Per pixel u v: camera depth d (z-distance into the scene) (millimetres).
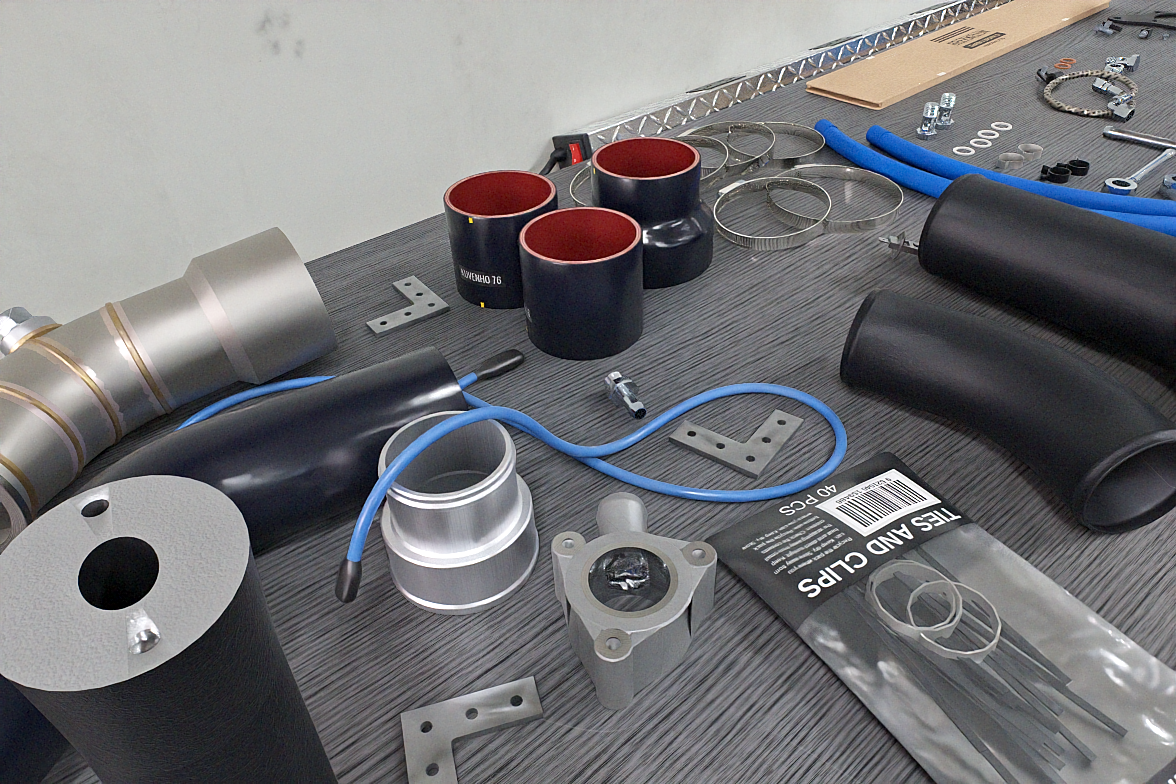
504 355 580
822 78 1014
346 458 440
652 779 352
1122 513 454
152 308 515
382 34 748
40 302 667
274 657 224
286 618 424
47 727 338
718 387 560
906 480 457
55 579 201
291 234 775
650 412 542
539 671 394
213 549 206
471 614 422
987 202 596
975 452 501
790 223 738
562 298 561
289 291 532
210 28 658
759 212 761
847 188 793
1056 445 439
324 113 745
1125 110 881
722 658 396
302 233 782
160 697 187
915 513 428
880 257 688
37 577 202
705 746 362
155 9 630
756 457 498
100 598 211
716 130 882
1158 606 411
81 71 617
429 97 804
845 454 504
